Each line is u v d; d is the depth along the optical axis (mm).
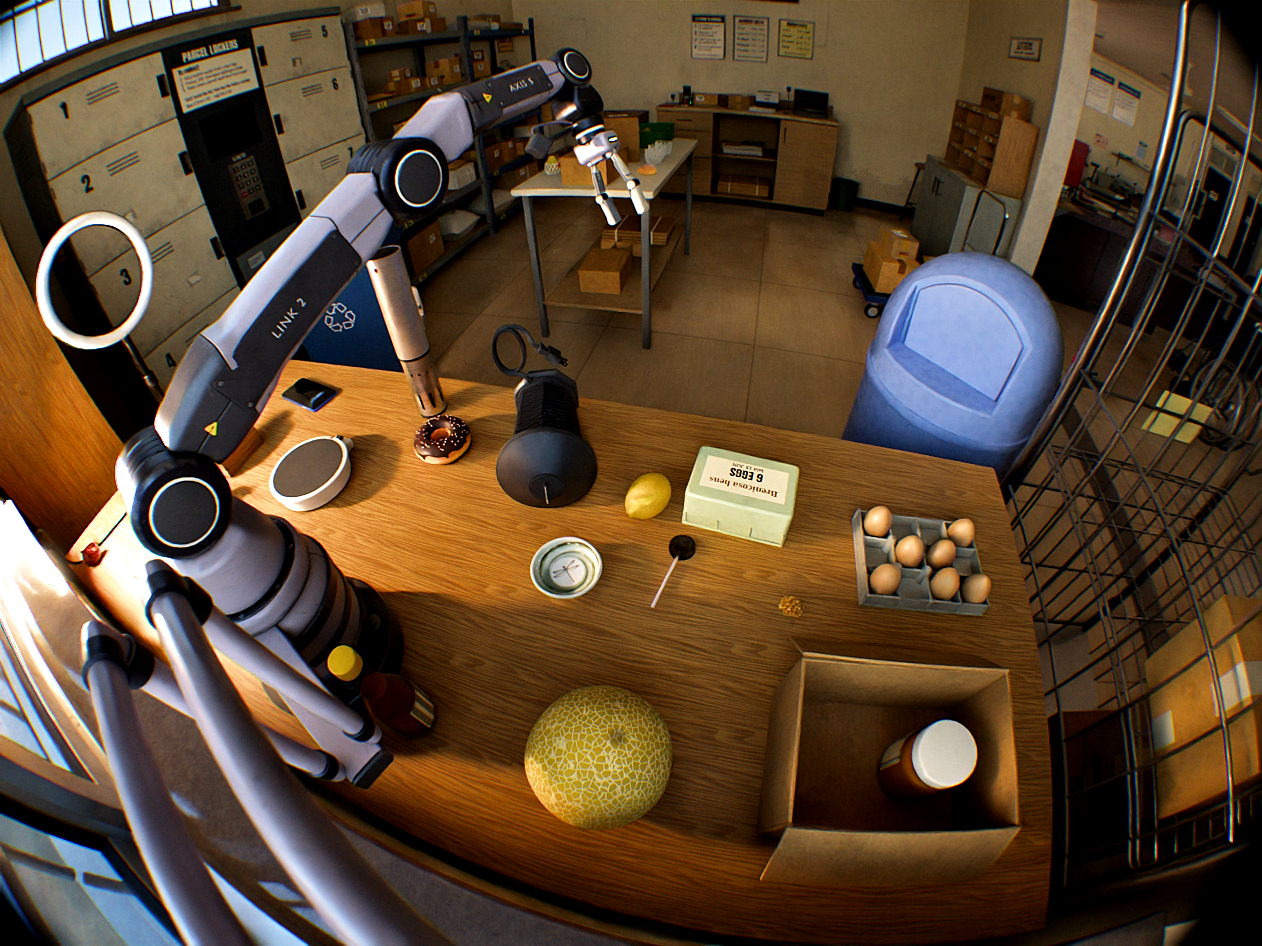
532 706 527
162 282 1374
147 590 139
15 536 451
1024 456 764
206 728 98
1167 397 558
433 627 602
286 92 1629
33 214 900
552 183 2028
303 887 69
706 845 405
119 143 992
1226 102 1721
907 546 593
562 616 612
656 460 802
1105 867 549
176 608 136
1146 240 427
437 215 3708
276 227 1860
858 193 4214
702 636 582
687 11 3449
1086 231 2495
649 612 611
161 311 1402
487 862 397
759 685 531
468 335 2661
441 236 3232
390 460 830
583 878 386
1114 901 320
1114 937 119
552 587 632
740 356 2392
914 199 4039
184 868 67
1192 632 317
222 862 227
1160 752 297
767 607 604
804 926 328
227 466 798
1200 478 1573
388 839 391
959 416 855
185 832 81
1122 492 1596
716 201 4225
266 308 332
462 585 648
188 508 307
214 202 1500
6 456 563
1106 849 441
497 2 3484
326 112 1899
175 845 72
